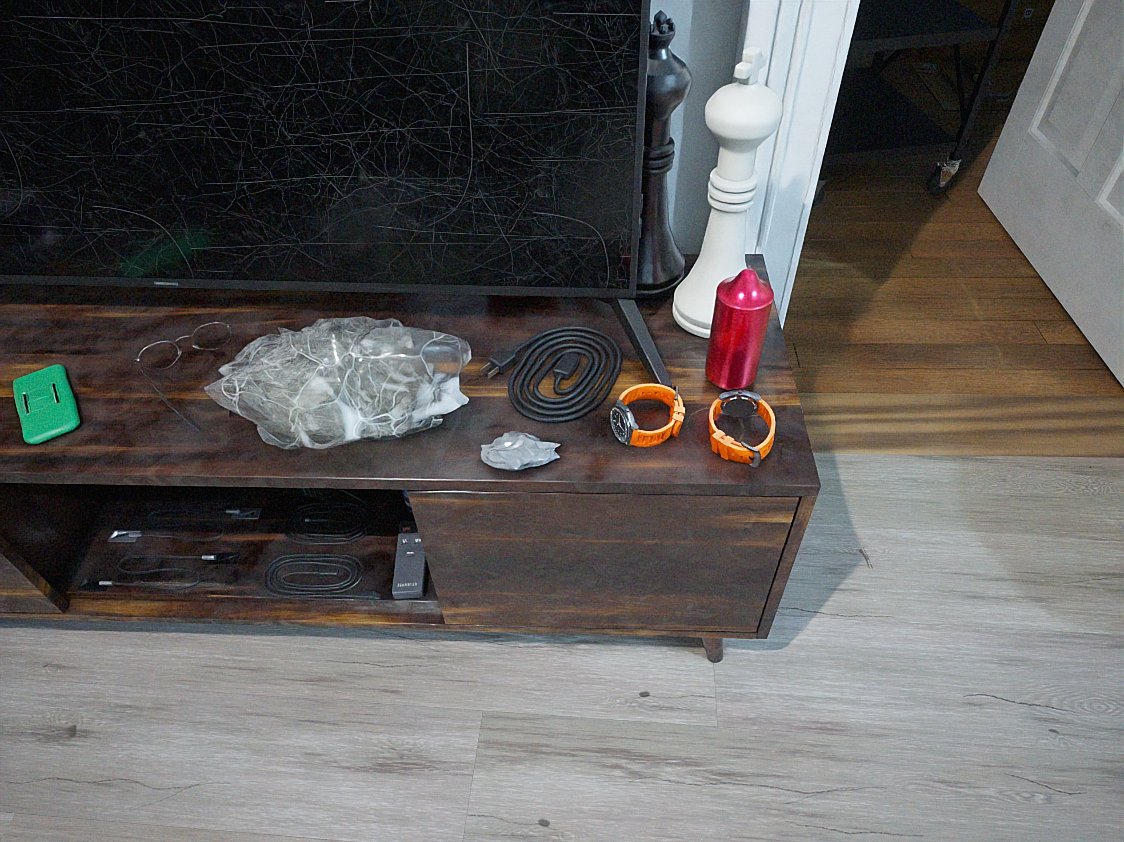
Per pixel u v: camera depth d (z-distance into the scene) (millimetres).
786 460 774
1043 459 1389
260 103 738
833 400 1508
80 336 957
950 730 1051
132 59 716
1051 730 1047
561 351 898
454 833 979
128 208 839
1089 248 1598
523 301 979
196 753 1062
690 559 856
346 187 798
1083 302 1620
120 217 849
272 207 823
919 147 1948
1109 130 1533
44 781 1041
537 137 740
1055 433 1427
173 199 826
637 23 656
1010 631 1152
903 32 1749
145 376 898
